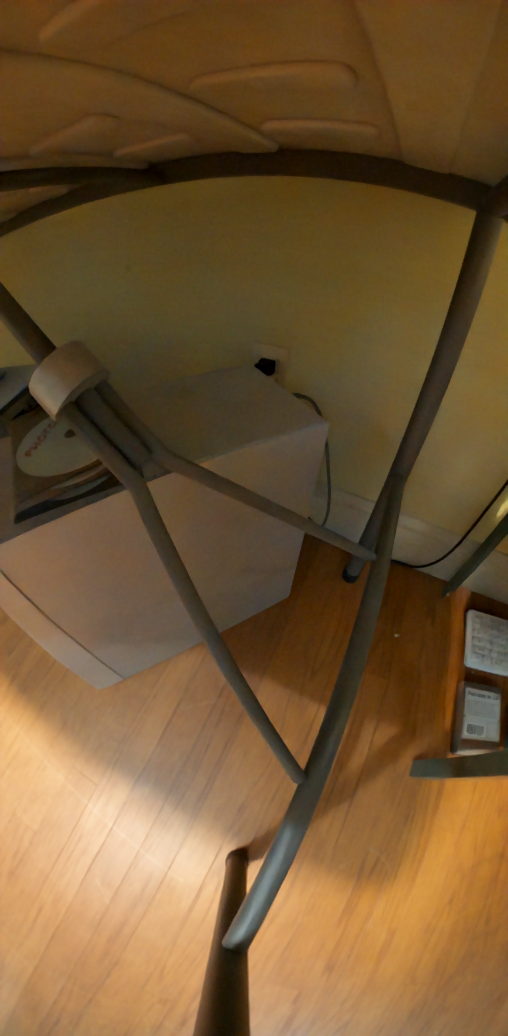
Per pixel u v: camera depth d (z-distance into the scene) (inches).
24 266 19.40
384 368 17.80
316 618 24.66
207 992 2.31
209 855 13.12
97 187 10.93
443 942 8.17
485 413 16.78
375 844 13.92
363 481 24.75
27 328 5.55
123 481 7.19
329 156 8.03
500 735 18.42
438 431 19.16
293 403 14.12
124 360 24.75
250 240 14.60
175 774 16.38
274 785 16.57
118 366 25.49
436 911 10.04
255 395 14.35
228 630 23.44
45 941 6.15
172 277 17.81
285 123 5.29
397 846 13.72
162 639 18.63
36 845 10.97
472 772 11.35
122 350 24.00
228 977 2.90
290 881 12.29
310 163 8.50
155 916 9.68
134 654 18.01
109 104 2.87
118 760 16.32
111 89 2.27
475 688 20.19
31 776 14.08
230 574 17.61
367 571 27.85
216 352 21.38
